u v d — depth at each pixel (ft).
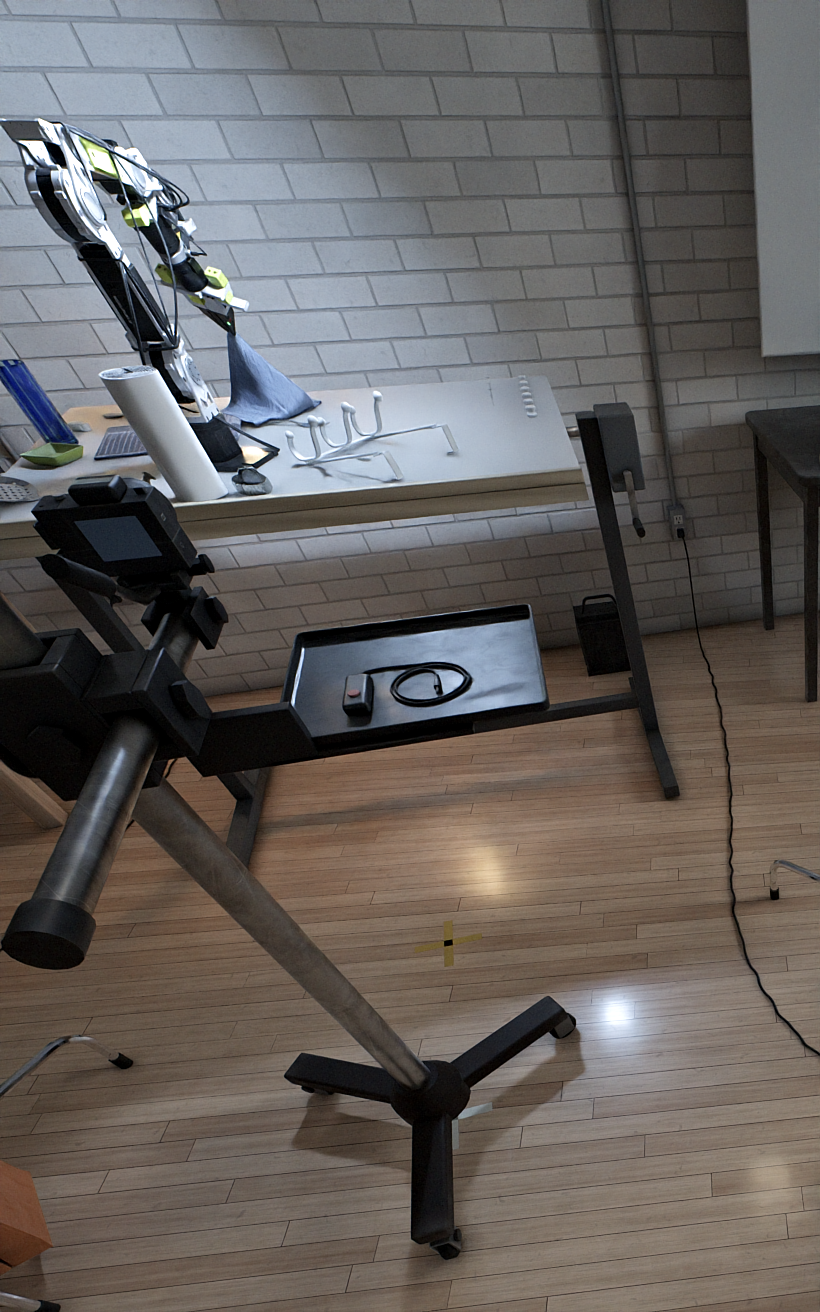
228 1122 5.201
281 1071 5.464
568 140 6.135
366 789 7.556
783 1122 5.248
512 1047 5.152
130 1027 5.694
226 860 3.108
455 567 8.340
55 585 7.378
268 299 6.316
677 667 9.127
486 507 4.832
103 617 5.697
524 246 6.536
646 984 6.013
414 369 6.944
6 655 2.287
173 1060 5.513
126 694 2.412
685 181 6.527
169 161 5.610
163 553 2.784
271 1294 4.486
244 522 4.508
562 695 8.701
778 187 6.367
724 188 6.636
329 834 7.118
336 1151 5.073
